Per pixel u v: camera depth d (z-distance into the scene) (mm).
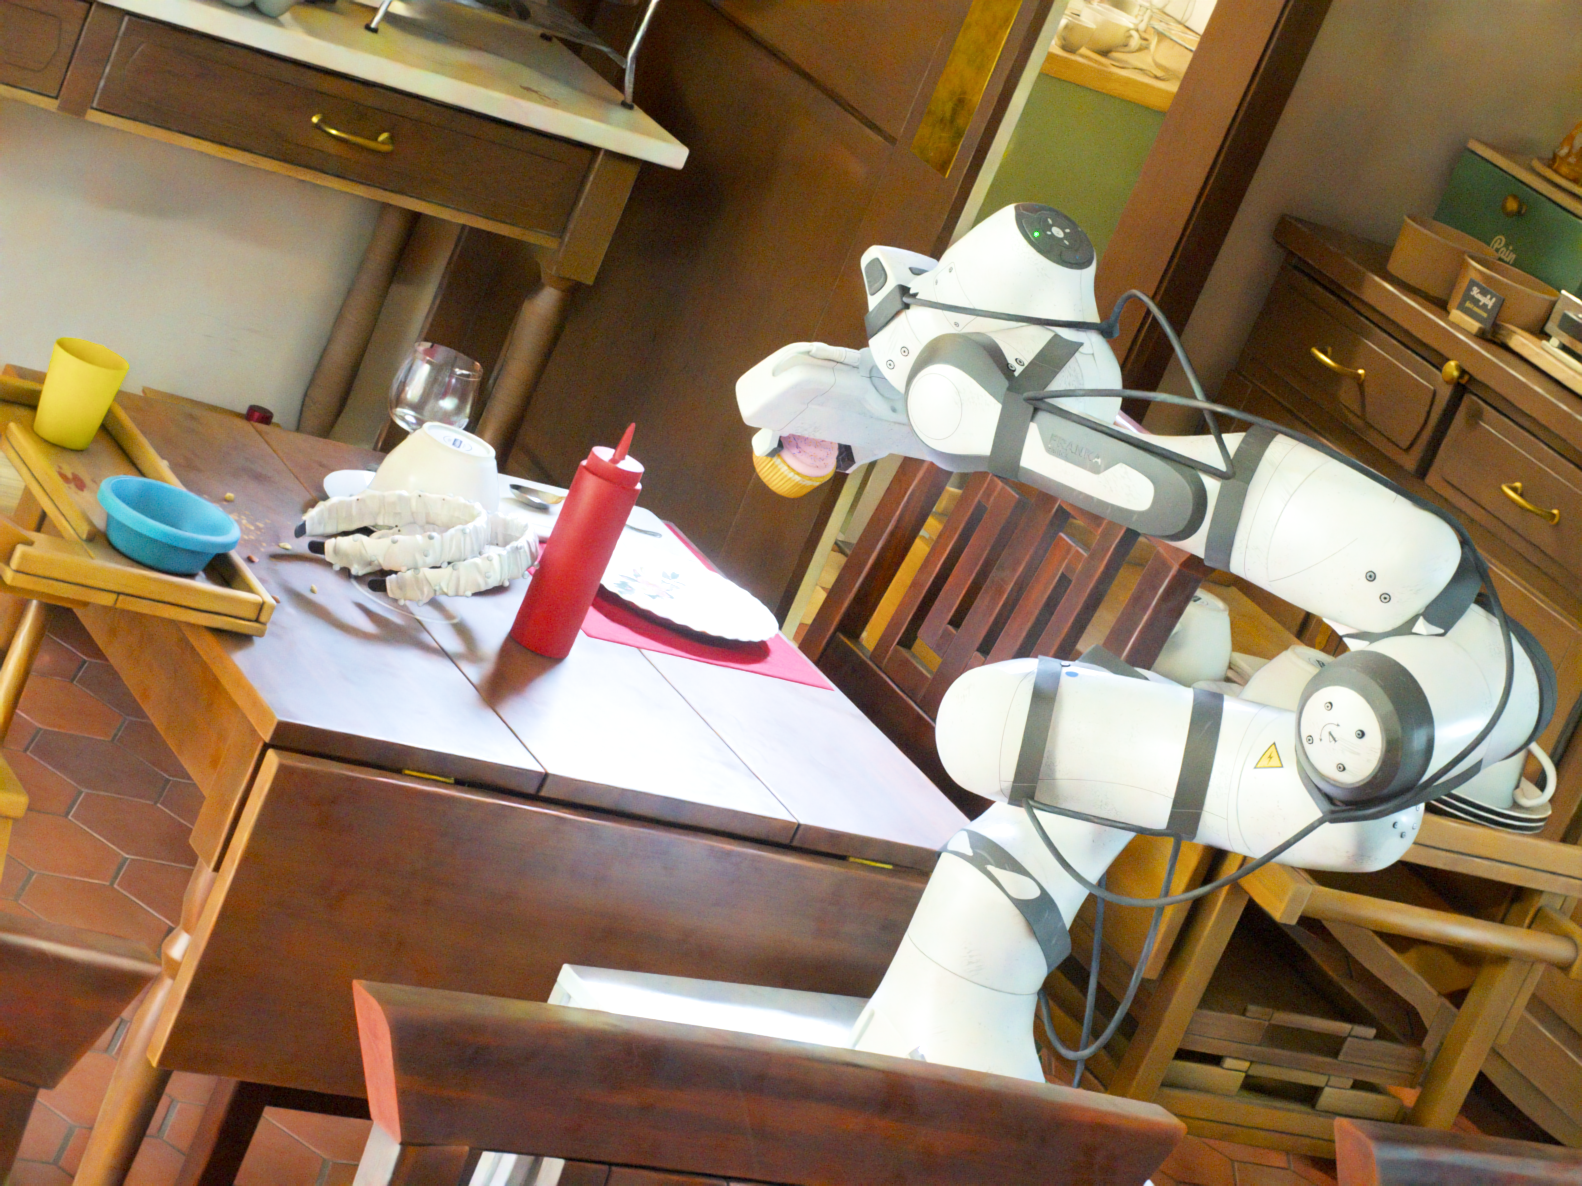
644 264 5777
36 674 5380
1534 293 6258
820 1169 2261
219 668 3413
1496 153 6565
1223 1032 4036
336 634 3553
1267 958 4344
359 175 5290
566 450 5851
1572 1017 5771
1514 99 6676
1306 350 6477
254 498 3798
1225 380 6624
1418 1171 2498
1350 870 3141
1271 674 3996
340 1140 4504
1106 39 7333
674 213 5739
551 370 5925
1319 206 6602
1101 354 3260
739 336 5549
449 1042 2111
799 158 5513
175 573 3474
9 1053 2013
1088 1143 2334
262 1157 4396
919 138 5281
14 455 3603
